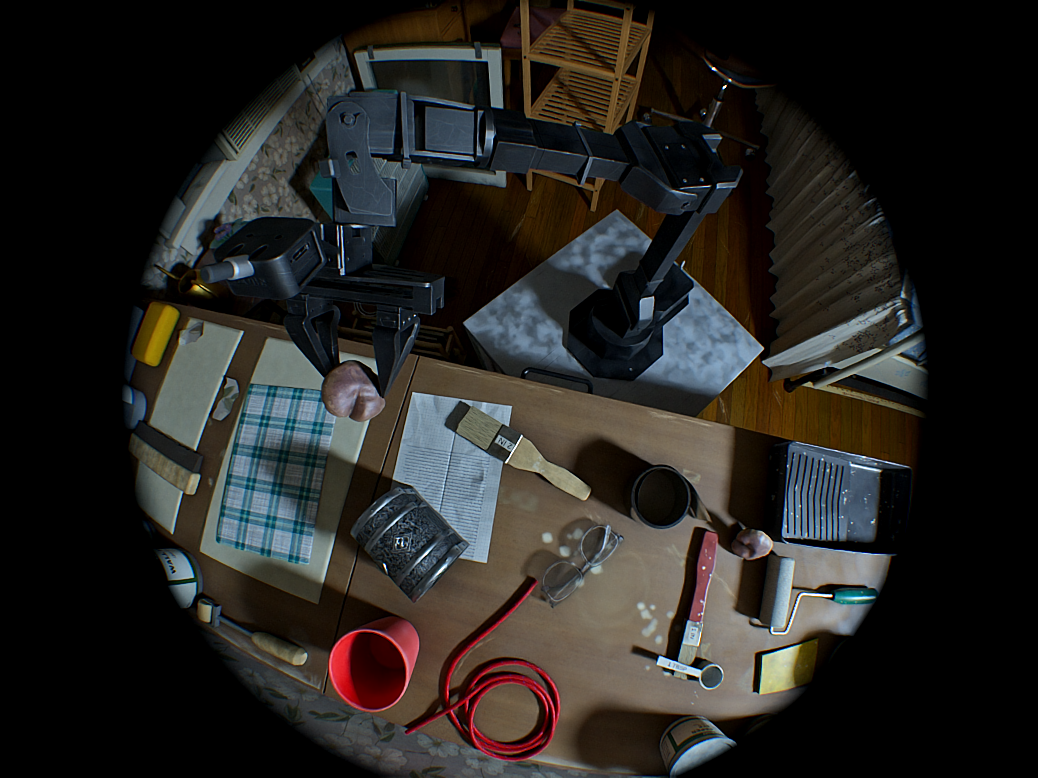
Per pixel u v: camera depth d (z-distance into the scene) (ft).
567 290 2.582
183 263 2.942
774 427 4.375
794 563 1.608
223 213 3.242
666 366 2.412
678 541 1.663
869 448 4.246
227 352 1.998
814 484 1.626
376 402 1.047
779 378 4.336
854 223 3.324
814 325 3.778
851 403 4.414
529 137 0.862
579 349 2.431
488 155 0.849
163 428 1.888
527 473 1.769
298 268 0.603
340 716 1.522
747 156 5.424
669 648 1.539
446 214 5.358
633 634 1.563
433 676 1.538
